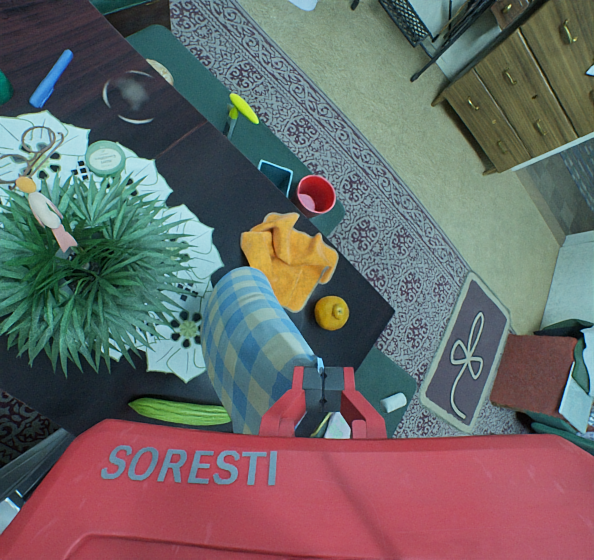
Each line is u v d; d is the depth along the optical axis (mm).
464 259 1706
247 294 294
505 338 1802
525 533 72
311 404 139
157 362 488
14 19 448
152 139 517
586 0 1089
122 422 108
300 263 585
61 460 93
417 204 1583
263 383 193
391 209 1500
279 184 776
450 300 1614
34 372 411
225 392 263
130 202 415
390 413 880
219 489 86
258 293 293
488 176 1928
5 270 295
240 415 236
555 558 68
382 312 685
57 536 75
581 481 82
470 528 73
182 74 722
